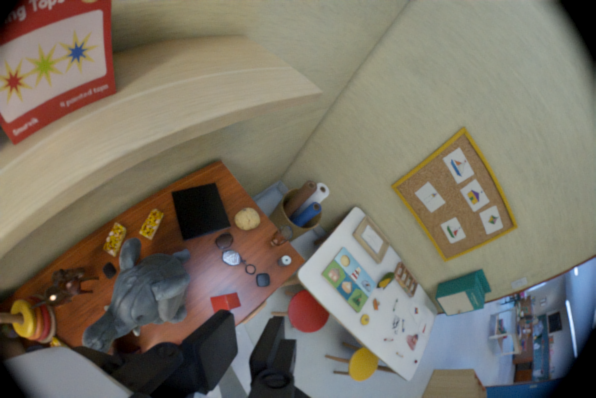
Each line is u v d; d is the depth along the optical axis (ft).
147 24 0.531
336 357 3.391
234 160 2.533
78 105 0.329
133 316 0.647
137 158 0.423
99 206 1.145
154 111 0.462
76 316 0.741
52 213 0.246
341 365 3.620
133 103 0.442
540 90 0.811
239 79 0.694
